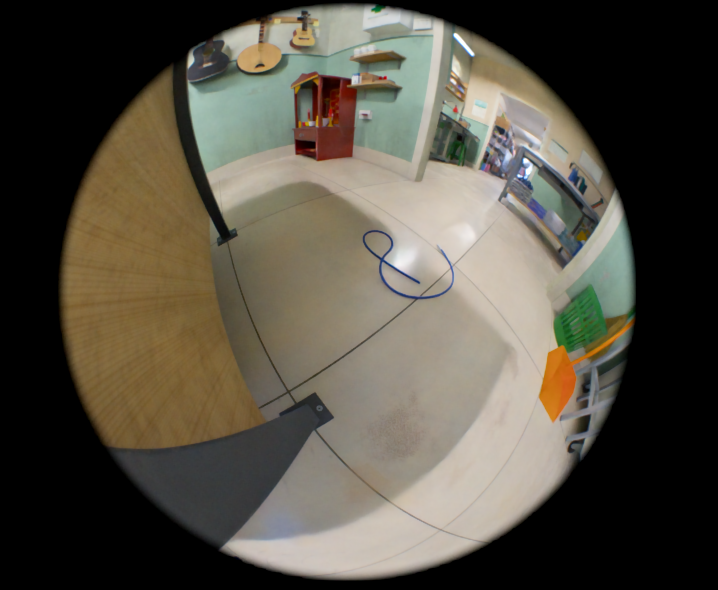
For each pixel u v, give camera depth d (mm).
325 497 151
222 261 452
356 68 444
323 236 522
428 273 462
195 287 174
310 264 455
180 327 106
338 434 241
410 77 346
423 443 224
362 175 879
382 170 983
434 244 541
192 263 189
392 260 479
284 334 345
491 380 287
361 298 405
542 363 284
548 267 627
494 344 342
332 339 347
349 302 397
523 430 175
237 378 168
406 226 585
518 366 297
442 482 155
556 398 181
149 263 79
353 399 281
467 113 1414
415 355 333
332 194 697
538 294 462
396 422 255
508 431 193
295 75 512
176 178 157
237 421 106
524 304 423
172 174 137
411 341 350
